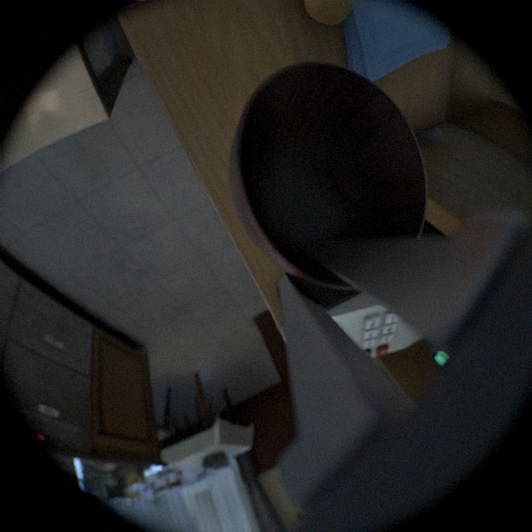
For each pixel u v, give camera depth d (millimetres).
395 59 300
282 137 157
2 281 953
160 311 1797
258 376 3332
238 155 100
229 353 2601
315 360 69
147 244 1399
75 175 1021
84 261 1307
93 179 1065
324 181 177
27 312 1036
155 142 1074
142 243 1383
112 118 943
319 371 64
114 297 1551
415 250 59
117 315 1660
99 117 319
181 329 2029
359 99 139
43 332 1081
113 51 658
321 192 177
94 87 293
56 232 1142
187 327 2041
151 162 1124
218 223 1491
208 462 2164
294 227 169
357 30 264
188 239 1484
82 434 1002
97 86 313
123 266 1430
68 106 293
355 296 523
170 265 1560
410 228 144
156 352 2110
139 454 1276
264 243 106
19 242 1085
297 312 97
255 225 102
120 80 521
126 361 1617
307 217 173
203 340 2256
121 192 1157
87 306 1510
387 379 69
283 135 157
